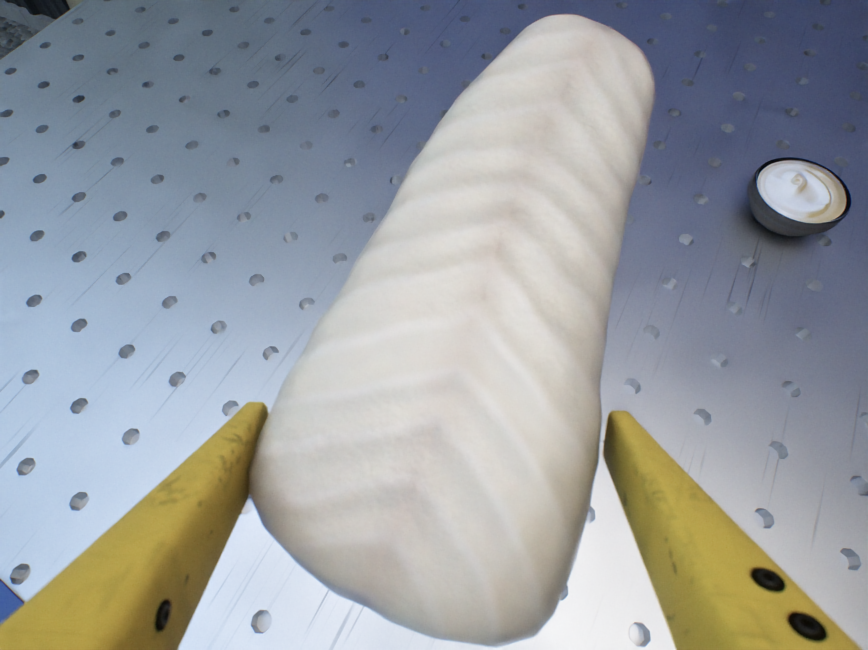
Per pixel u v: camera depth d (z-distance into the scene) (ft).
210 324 1.453
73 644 0.192
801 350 1.369
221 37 2.070
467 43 2.013
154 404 1.345
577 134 0.370
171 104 1.891
